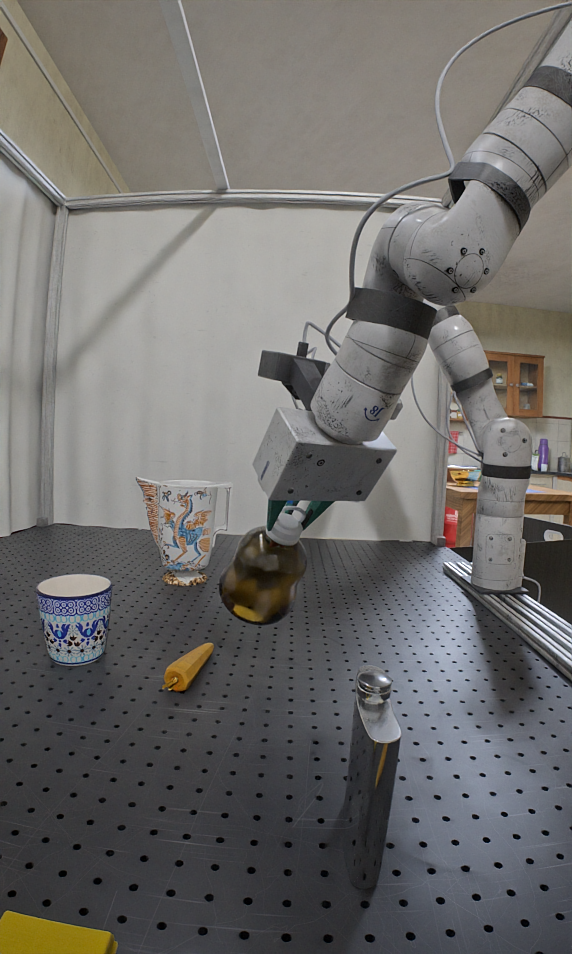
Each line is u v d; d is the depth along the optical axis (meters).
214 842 0.283
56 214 1.327
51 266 1.335
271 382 1.370
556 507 2.102
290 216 1.340
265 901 0.234
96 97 1.875
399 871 0.257
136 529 1.395
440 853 0.270
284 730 0.428
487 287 4.326
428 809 0.316
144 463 1.396
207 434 1.392
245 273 1.353
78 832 0.277
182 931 0.208
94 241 1.362
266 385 1.374
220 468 1.388
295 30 1.491
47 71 1.572
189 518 0.855
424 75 1.686
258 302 1.365
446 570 1.017
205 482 0.958
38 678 0.489
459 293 0.316
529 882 0.234
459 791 0.335
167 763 0.368
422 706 0.472
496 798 0.322
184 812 0.311
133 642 0.610
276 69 1.725
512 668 0.553
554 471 4.397
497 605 0.745
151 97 1.906
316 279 1.343
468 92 1.752
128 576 0.913
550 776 0.341
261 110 2.018
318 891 0.243
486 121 1.938
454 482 2.621
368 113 1.996
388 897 0.236
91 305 1.373
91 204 1.328
